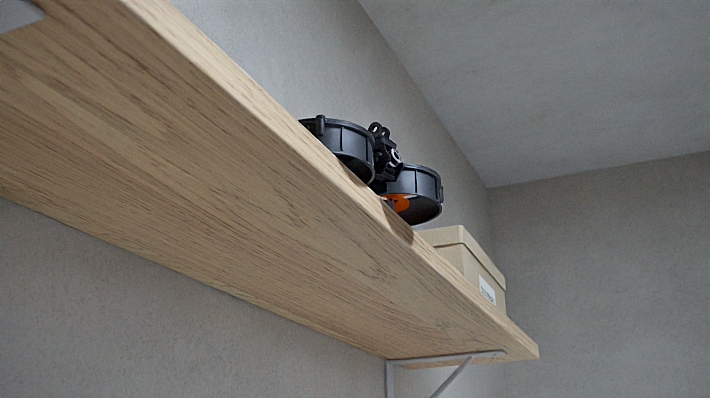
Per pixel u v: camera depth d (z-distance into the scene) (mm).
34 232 473
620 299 1689
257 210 478
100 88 332
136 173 420
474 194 1761
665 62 1365
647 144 1691
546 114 1549
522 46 1310
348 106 1056
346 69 1074
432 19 1231
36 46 300
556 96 1478
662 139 1668
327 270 607
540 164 1785
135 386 538
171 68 318
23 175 419
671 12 1220
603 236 1755
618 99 1493
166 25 299
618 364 1642
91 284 514
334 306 723
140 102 345
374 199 499
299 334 796
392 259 582
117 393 519
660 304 1650
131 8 280
